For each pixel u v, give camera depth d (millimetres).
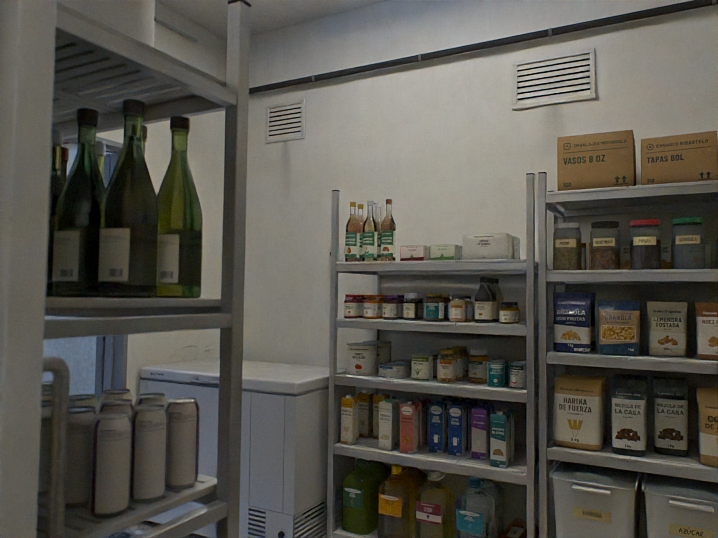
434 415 2784
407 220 3316
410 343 3271
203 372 3100
